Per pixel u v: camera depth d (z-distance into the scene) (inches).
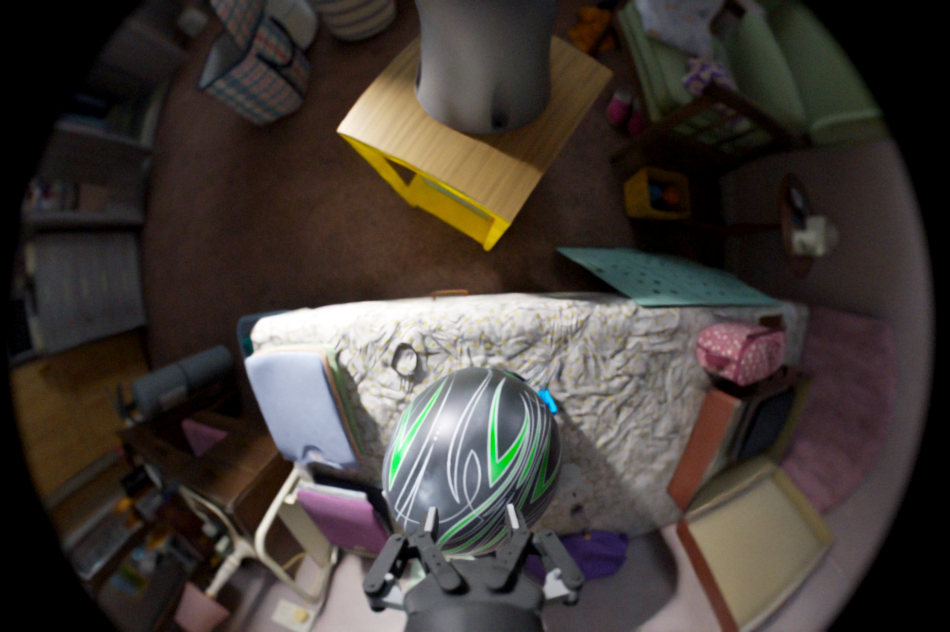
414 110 12.46
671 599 13.84
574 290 37.87
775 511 12.54
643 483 20.89
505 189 13.82
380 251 36.68
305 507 17.85
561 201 34.62
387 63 28.17
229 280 37.40
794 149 10.21
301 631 11.84
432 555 4.80
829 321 12.40
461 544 8.32
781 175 16.98
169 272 36.40
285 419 16.71
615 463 19.99
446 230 35.97
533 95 10.33
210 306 38.67
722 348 13.59
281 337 17.20
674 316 16.60
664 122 18.69
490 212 14.96
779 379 14.89
